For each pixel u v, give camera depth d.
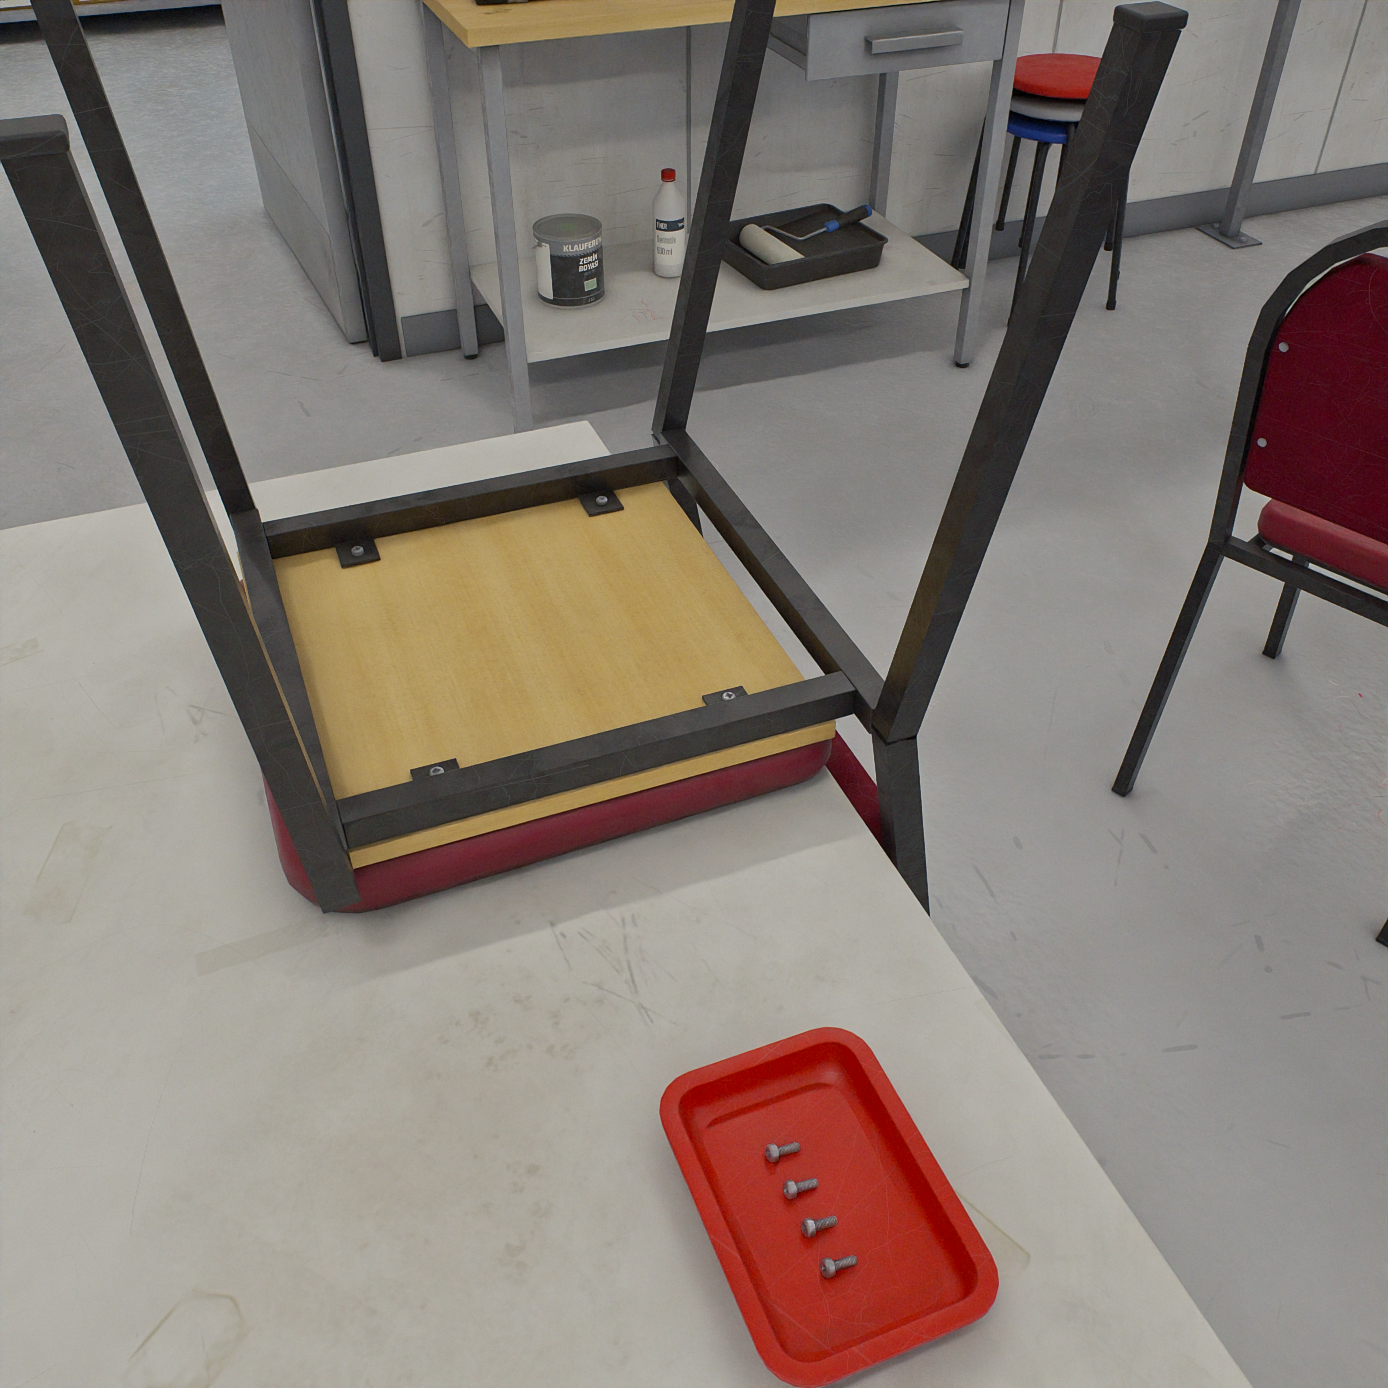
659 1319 0.630
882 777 0.883
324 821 0.710
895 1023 0.760
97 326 0.515
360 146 2.870
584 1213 0.671
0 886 0.840
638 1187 0.682
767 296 2.948
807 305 2.911
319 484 1.217
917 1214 0.664
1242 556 1.802
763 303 2.919
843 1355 0.593
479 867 0.825
